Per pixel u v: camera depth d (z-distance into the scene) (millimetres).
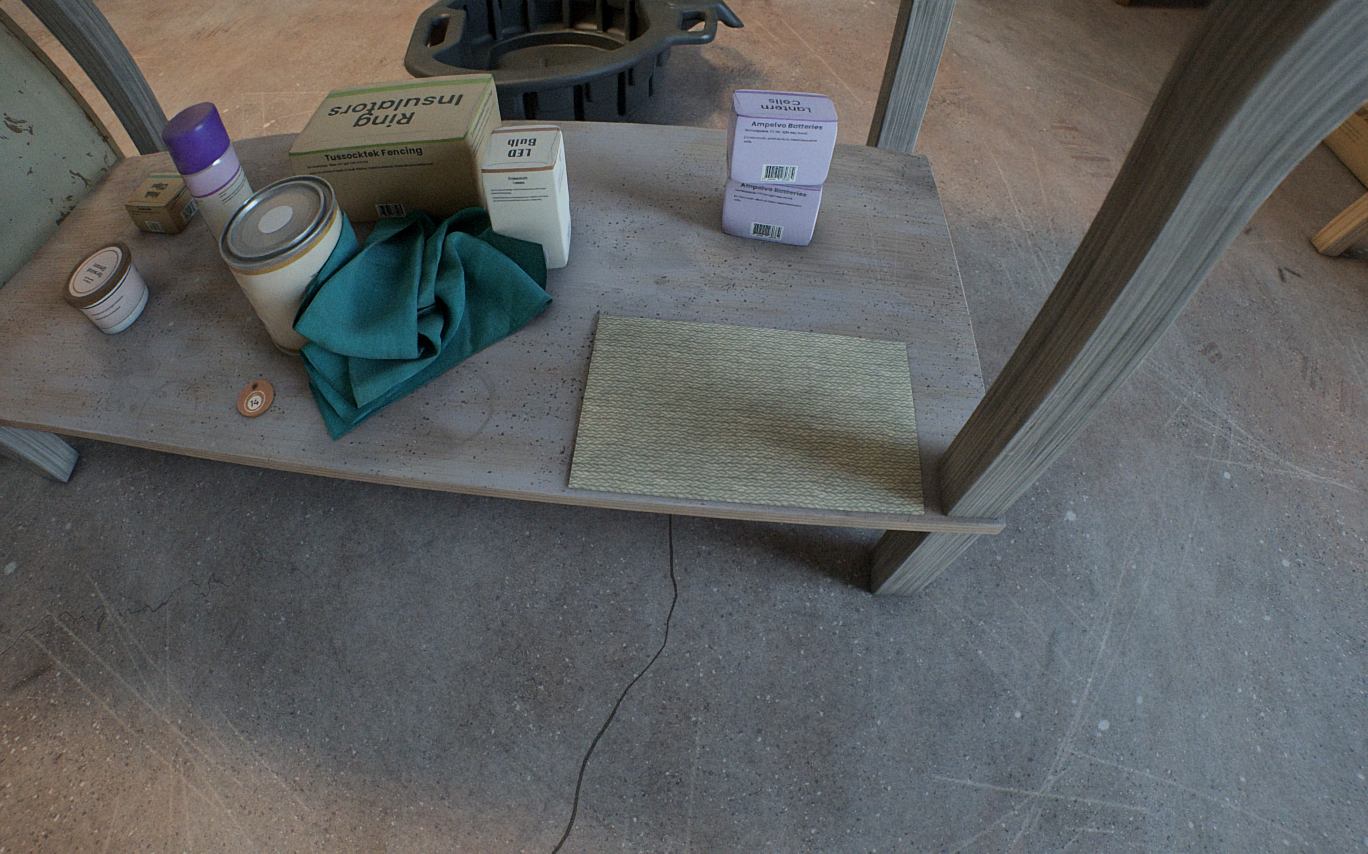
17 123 667
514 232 565
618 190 667
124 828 483
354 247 532
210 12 1478
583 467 501
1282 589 649
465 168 588
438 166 584
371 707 583
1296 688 582
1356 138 1230
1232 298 932
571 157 695
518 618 641
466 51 994
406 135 562
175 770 518
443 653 618
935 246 642
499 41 1157
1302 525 699
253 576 643
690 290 598
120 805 494
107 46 647
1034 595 660
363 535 677
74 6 603
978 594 661
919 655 628
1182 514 710
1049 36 1421
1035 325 363
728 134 554
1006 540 694
